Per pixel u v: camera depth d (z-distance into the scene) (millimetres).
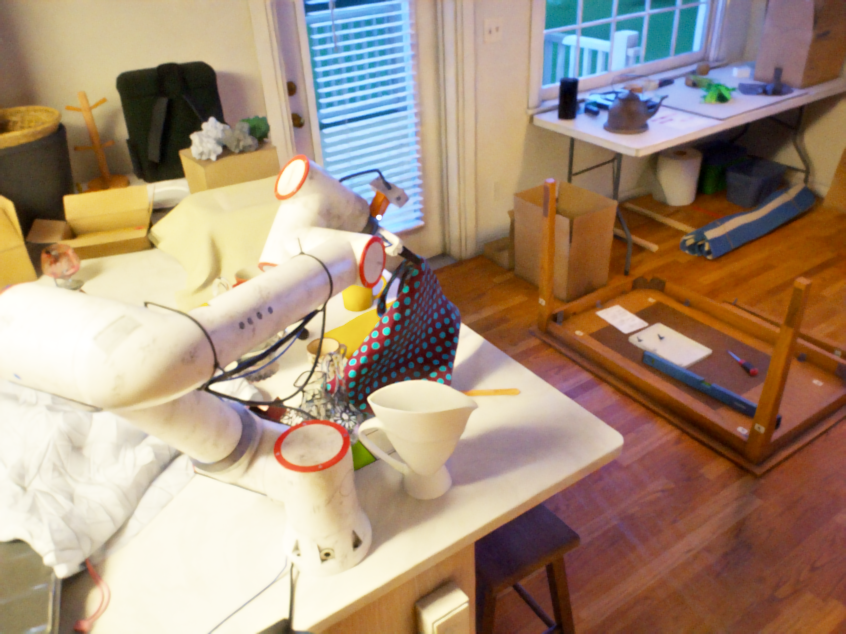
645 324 3358
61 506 1178
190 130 2660
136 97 2523
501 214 4086
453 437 1206
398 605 1192
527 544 1528
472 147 3737
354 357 1340
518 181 4052
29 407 1339
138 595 1121
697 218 4396
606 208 3457
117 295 1965
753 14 4577
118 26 2599
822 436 2687
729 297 3578
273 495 1098
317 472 1041
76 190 2683
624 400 2920
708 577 2178
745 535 2307
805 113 4509
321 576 1136
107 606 1107
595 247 3545
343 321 1796
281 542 1199
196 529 1232
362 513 1175
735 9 4484
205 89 2628
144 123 2570
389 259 3910
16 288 794
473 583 1297
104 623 1081
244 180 2367
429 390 1237
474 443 1387
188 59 2781
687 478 2533
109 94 2676
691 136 3515
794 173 4699
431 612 1195
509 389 1516
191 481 1332
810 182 4615
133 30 2632
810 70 4009
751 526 2338
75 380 727
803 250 3973
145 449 1328
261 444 1101
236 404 1115
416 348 1476
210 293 1945
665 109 3834
